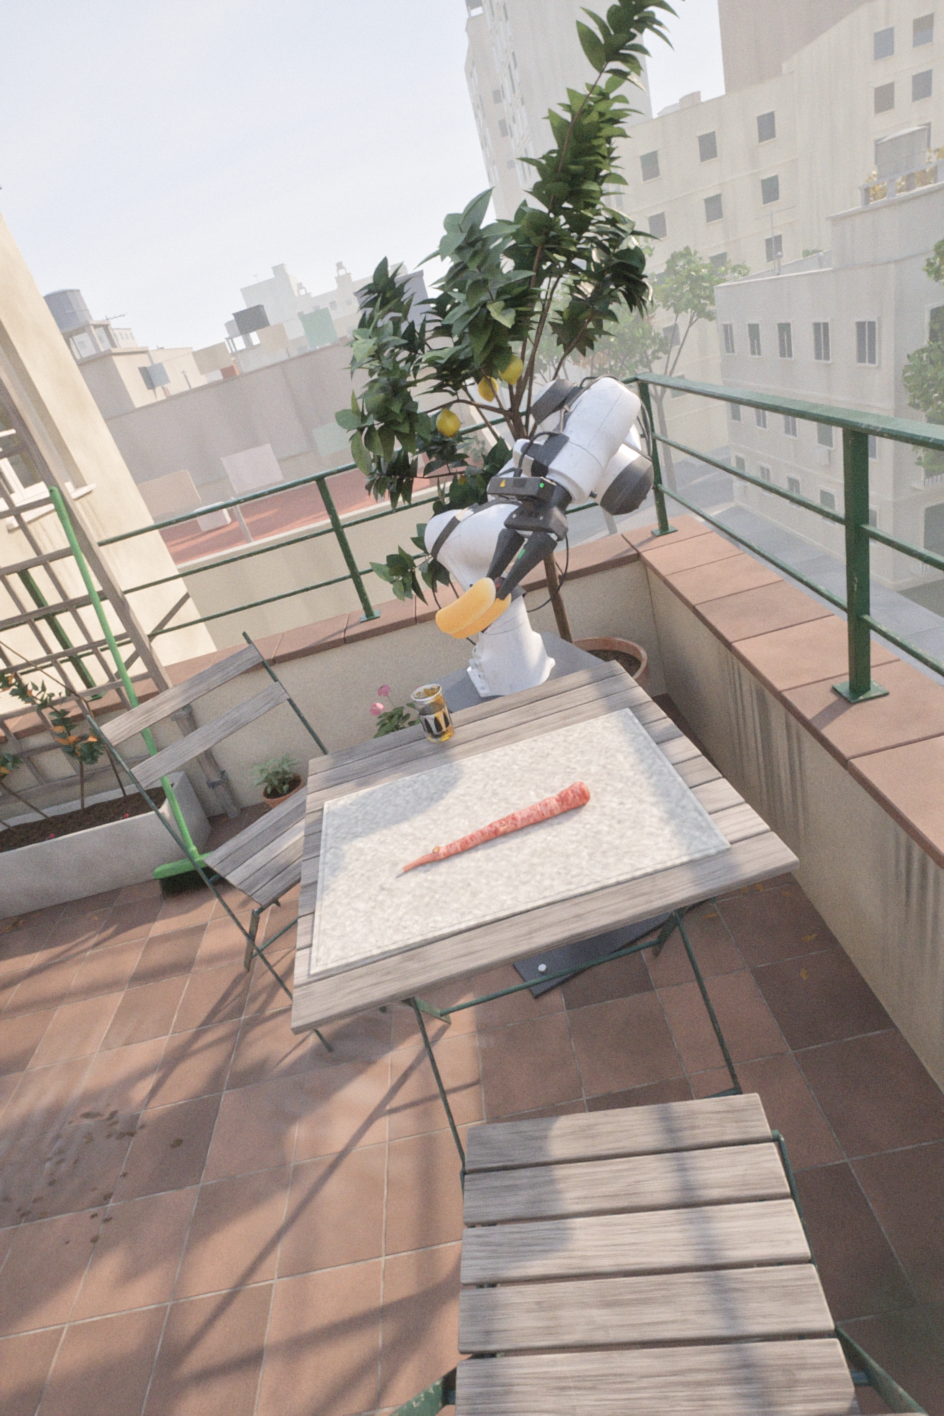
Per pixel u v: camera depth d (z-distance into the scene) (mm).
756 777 1783
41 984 2138
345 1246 1275
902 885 1157
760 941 1575
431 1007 1412
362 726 2569
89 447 5143
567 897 846
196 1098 1635
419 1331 1136
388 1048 1606
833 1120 1230
